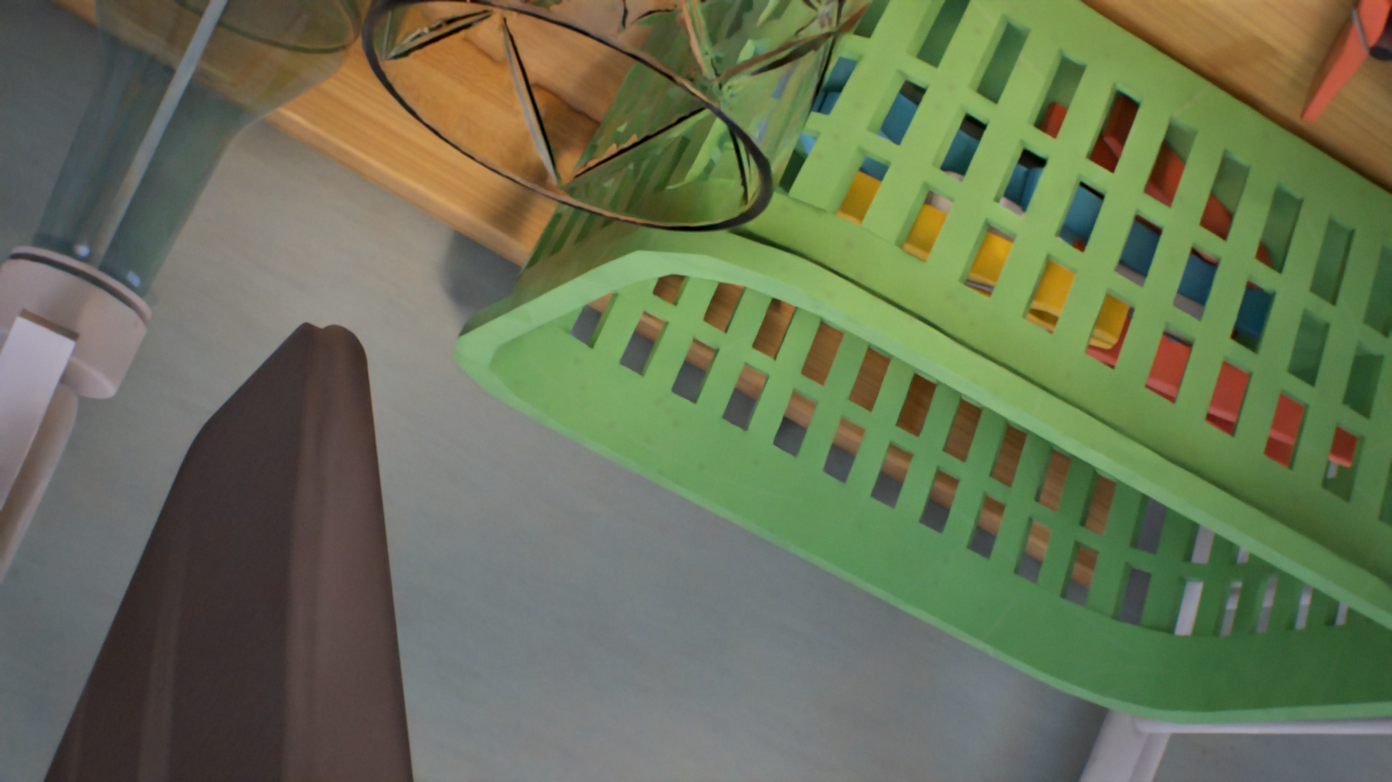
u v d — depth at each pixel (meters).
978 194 0.511
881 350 0.658
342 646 0.108
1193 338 0.528
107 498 0.632
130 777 0.115
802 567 0.722
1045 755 0.753
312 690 0.106
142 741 0.115
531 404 0.619
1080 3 0.533
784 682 0.715
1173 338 0.578
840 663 0.724
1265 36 0.526
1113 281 0.521
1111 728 0.709
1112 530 0.678
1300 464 0.532
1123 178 0.528
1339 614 0.810
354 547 0.111
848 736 0.723
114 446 0.635
